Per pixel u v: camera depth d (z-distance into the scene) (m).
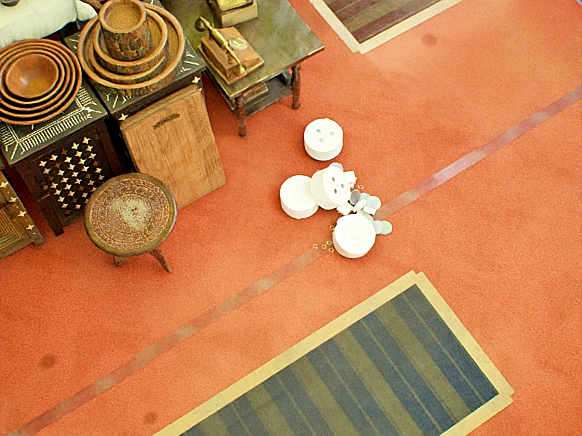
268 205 3.297
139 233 2.876
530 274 3.168
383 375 2.993
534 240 3.230
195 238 3.233
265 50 3.109
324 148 3.313
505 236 3.238
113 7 2.772
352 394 2.963
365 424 2.916
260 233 3.243
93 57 2.843
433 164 3.380
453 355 3.026
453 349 3.036
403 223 3.262
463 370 3.001
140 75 2.810
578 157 3.395
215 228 3.252
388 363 3.013
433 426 2.913
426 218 3.272
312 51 3.107
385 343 3.046
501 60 3.609
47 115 2.762
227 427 2.911
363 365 3.009
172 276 3.163
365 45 3.642
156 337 3.056
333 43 3.649
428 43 3.649
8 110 2.724
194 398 2.957
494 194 3.319
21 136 2.766
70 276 3.162
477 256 3.200
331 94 3.530
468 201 3.305
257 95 3.339
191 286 3.145
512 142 3.426
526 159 3.390
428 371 3.000
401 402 2.950
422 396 2.960
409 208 3.291
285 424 2.916
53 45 2.834
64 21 2.936
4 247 3.107
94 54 2.853
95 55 2.866
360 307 3.107
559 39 3.659
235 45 3.039
